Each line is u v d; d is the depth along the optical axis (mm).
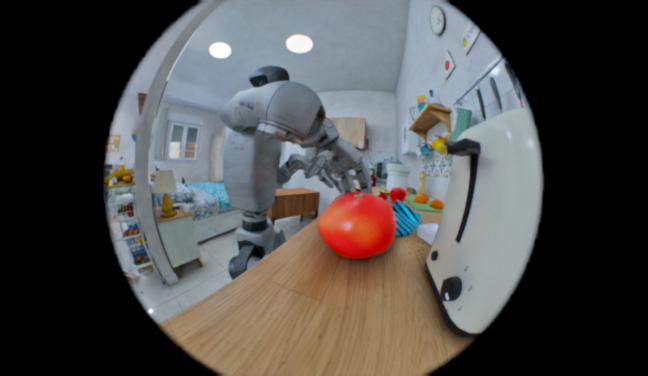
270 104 117
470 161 75
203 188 1695
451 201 108
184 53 671
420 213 405
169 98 1626
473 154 65
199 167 3449
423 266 141
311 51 1456
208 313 50
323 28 976
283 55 1518
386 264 159
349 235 149
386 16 608
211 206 1270
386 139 2460
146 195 366
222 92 2375
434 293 81
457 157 104
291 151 2574
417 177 1174
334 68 1879
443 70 437
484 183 57
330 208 186
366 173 307
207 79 1659
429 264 118
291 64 1780
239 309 70
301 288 116
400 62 1365
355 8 595
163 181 507
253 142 291
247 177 304
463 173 90
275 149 361
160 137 1841
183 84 1432
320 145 319
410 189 946
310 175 263
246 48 1187
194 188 1623
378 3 449
